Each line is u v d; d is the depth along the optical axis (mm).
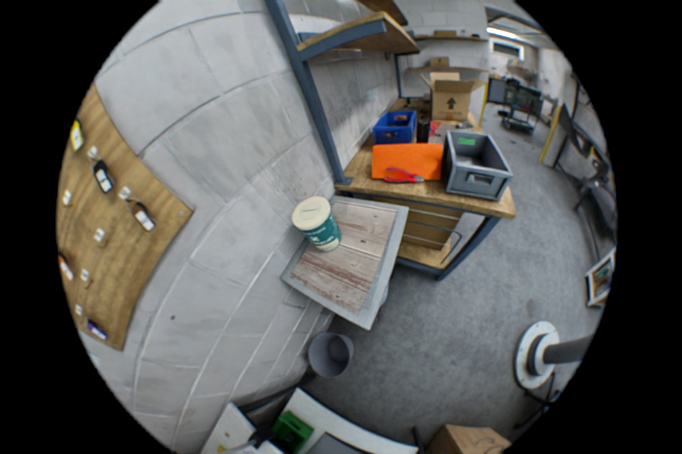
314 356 777
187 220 244
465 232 1167
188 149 214
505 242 955
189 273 258
